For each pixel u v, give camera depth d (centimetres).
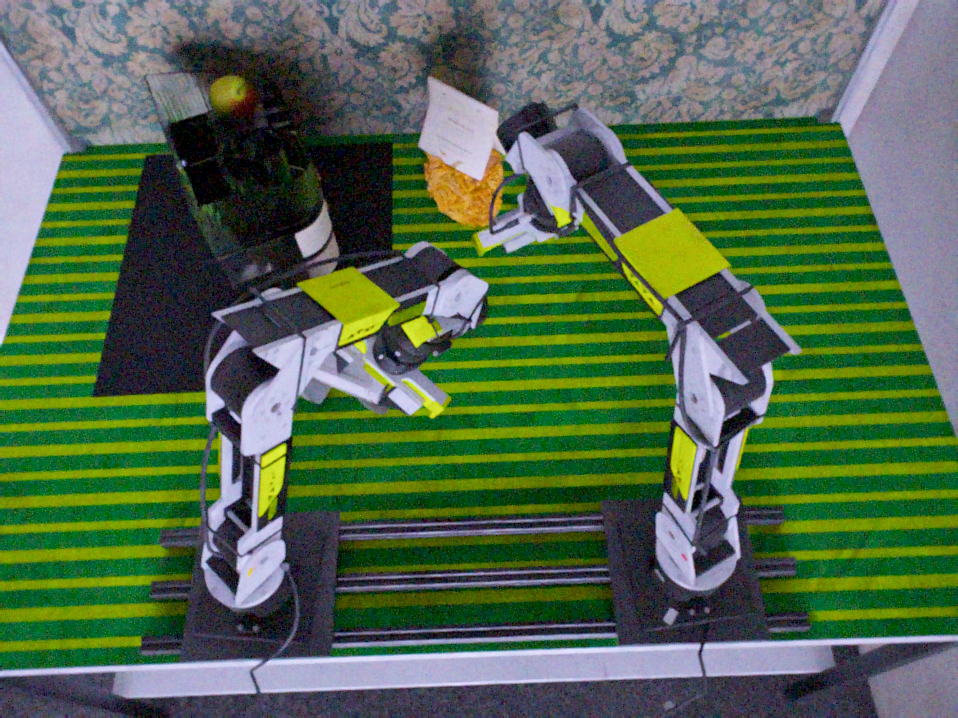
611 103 138.9
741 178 136.0
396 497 108.2
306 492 108.9
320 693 171.5
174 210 135.3
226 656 95.7
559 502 107.3
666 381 116.3
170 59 128.1
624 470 109.4
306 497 108.5
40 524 107.5
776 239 129.1
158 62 128.5
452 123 117.4
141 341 122.0
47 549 105.7
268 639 95.1
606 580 101.0
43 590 102.9
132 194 137.4
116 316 124.4
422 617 100.0
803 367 117.0
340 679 151.5
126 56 127.3
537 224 86.1
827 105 141.0
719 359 62.0
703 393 66.1
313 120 140.2
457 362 118.8
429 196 135.6
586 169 72.5
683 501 81.2
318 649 95.8
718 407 66.0
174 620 100.6
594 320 122.0
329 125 141.3
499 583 100.2
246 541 82.9
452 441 112.2
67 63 128.2
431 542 104.9
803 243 128.6
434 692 171.0
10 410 116.4
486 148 115.9
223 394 69.5
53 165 153.7
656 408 114.1
